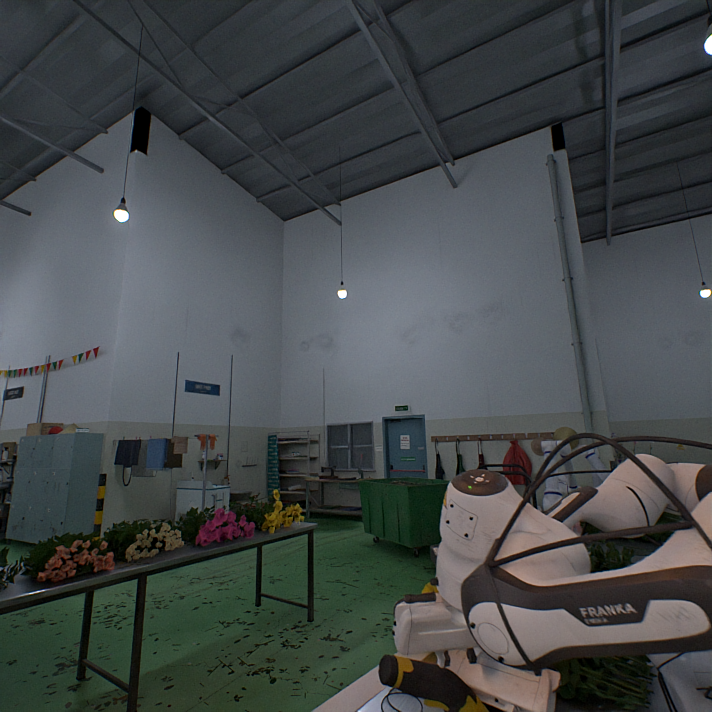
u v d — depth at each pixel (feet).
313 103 26.859
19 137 30.026
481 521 1.660
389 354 31.033
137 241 25.653
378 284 32.621
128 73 25.181
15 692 8.736
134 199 25.848
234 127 28.856
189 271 28.812
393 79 21.545
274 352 35.524
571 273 25.719
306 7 21.385
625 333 38.377
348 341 33.071
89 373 24.499
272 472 32.372
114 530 9.618
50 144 25.503
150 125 27.583
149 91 26.326
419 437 29.298
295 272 37.234
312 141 29.989
